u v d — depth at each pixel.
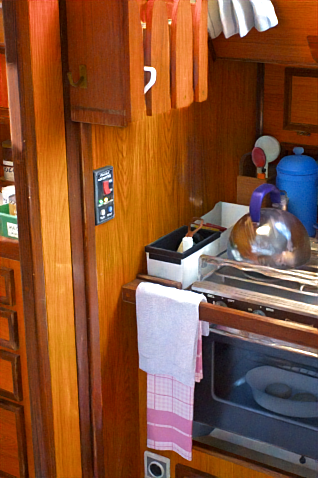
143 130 2.027
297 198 2.389
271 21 1.958
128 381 2.162
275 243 2.020
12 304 2.436
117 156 1.953
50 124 1.718
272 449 2.222
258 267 1.961
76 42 1.711
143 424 2.236
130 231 2.053
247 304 1.977
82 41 1.702
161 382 2.062
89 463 2.057
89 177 1.846
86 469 2.050
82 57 1.714
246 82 2.436
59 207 1.788
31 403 1.868
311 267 2.168
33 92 1.661
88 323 1.946
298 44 2.091
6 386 2.558
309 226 2.426
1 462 2.675
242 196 2.490
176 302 1.958
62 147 1.763
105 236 1.967
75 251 1.865
